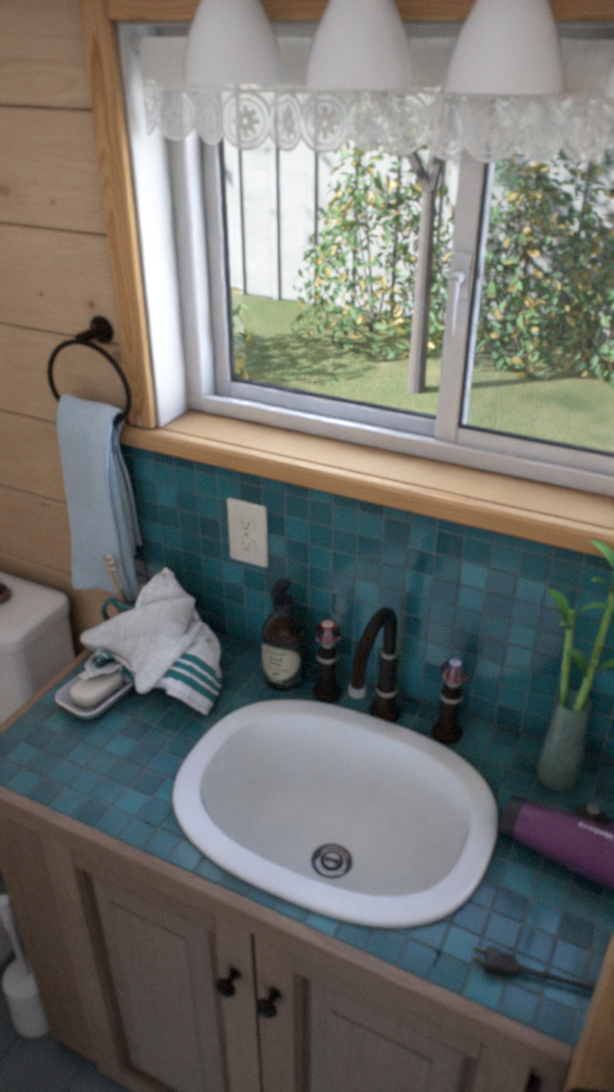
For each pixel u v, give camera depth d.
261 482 1.309
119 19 1.045
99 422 1.312
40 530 1.623
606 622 1.088
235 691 1.390
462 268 1.110
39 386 1.437
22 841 1.306
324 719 1.323
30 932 1.463
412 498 1.173
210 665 1.341
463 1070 1.039
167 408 1.362
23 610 1.596
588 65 0.872
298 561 1.352
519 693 1.276
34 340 1.391
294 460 1.256
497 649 1.256
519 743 1.293
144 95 1.136
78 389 1.400
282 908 1.048
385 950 1.001
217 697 1.378
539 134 0.928
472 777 1.218
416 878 1.237
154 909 1.197
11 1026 1.727
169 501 1.416
